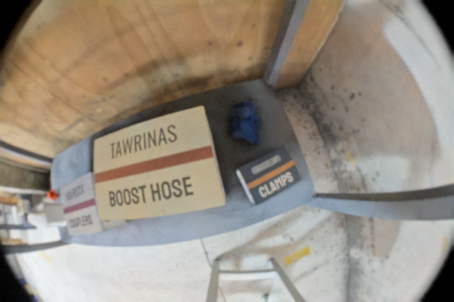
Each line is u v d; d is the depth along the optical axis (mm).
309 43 481
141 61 391
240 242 630
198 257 608
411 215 86
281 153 404
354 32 290
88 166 483
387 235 304
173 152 314
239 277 467
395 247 233
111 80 400
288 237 629
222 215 446
